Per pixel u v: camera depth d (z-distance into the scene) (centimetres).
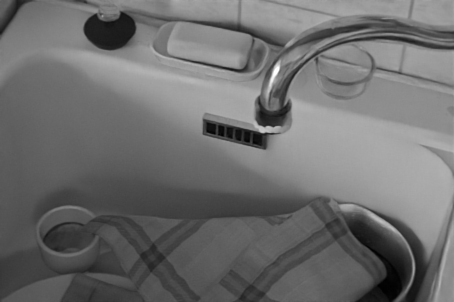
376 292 108.9
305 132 101.1
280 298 97.1
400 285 104.0
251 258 99.9
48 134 108.9
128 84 103.7
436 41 79.6
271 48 103.3
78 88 105.8
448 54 98.5
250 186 107.4
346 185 103.7
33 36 104.3
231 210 110.2
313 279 98.3
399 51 100.1
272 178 105.9
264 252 100.0
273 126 75.7
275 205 108.0
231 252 100.6
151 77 102.3
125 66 102.5
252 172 106.1
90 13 106.7
